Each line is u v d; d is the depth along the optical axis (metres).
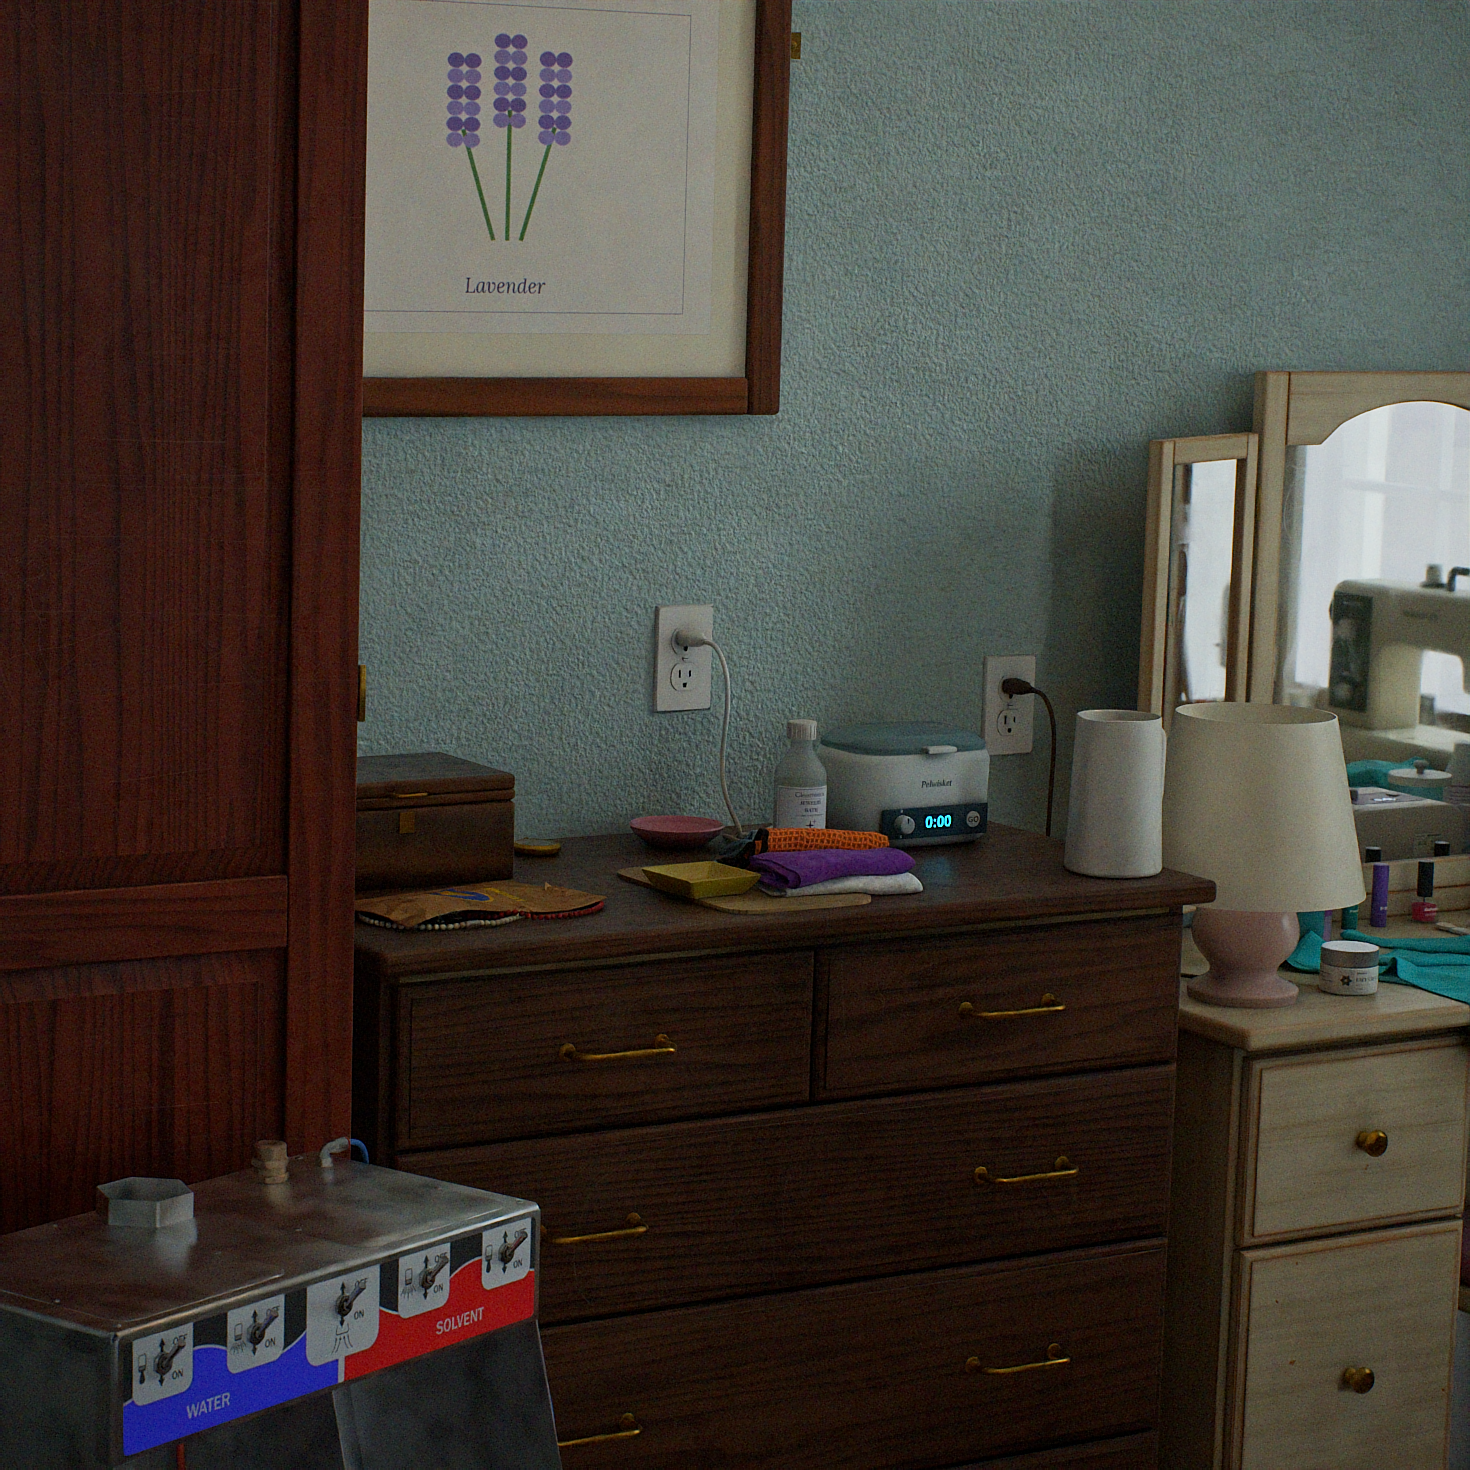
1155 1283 3.909
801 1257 3.671
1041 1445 3.865
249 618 3.120
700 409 4.016
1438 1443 4.152
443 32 3.812
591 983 3.504
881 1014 3.681
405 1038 3.413
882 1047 3.687
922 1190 3.736
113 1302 2.606
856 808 3.963
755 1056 3.611
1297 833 3.945
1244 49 4.359
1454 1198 4.114
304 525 3.133
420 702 3.918
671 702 4.071
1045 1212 3.821
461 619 3.930
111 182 3.006
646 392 3.979
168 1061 3.137
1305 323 4.461
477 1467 2.960
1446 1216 4.139
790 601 4.139
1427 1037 4.069
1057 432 4.295
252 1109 3.184
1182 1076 4.023
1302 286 4.451
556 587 3.984
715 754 4.115
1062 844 4.045
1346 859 3.984
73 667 3.045
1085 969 3.804
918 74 4.131
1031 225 4.237
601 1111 3.529
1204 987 4.042
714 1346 3.632
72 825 3.064
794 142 4.061
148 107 3.013
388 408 3.825
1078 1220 3.844
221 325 3.071
